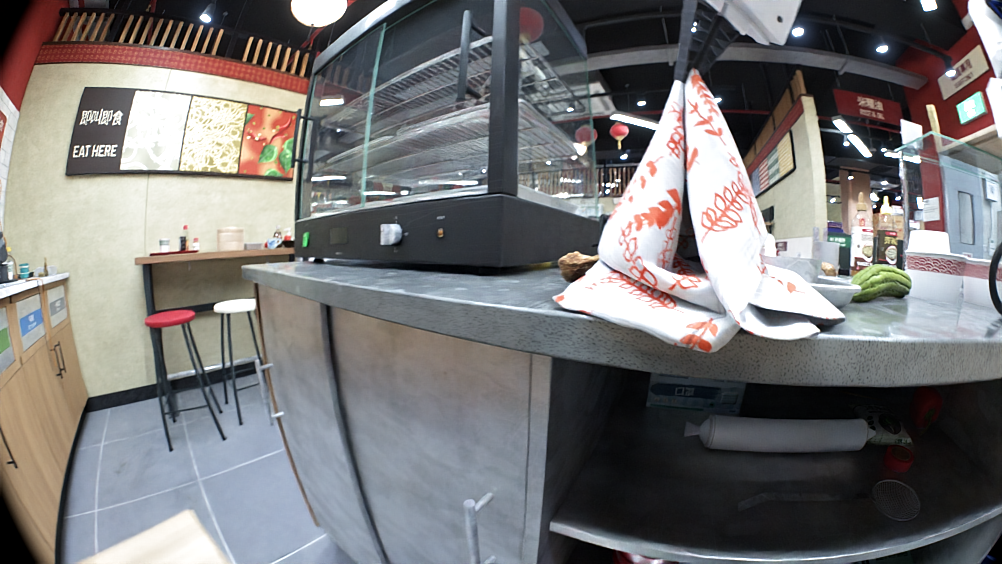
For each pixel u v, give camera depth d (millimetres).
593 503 311
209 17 872
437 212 413
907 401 288
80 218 588
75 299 577
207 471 777
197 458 818
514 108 373
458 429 313
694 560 204
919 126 271
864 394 391
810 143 1643
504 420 281
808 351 116
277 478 919
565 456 311
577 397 325
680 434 438
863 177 3477
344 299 305
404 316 257
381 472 412
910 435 203
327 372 424
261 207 1868
